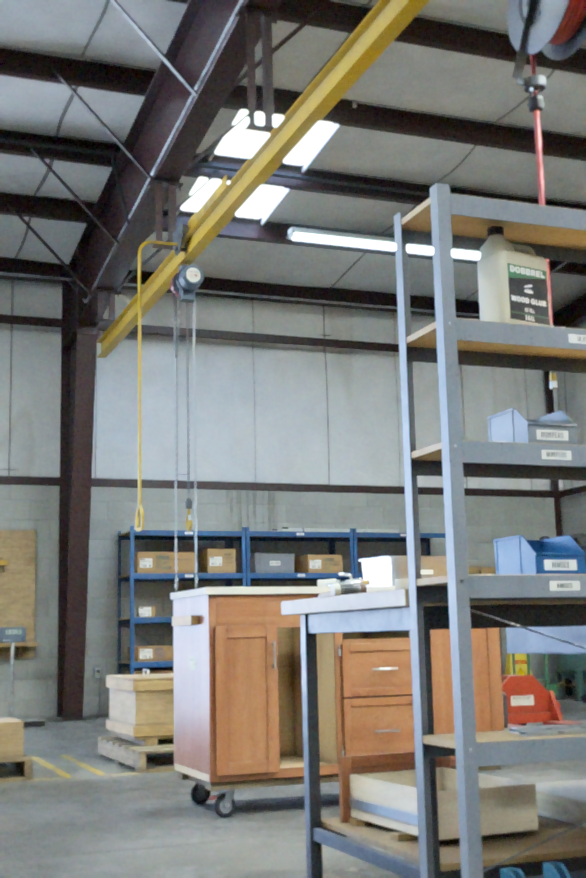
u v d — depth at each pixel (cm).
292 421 1346.8
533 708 901.6
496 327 285.0
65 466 1225.6
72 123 982.3
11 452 1227.6
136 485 1250.3
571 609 315.2
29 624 1184.2
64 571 1206.8
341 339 1388.6
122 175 1031.5
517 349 307.5
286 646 579.2
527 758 268.1
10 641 1125.5
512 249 298.4
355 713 523.9
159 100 913.2
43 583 1198.2
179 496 1266.1
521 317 295.2
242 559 1211.4
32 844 447.3
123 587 1227.2
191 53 825.9
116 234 1043.9
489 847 309.0
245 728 504.5
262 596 518.9
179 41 847.8
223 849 427.0
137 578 1168.6
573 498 1415.3
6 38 863.1
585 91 977.4
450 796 315.6
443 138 1010.3
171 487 1264.0
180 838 452.9
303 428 1349.5
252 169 687.5
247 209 1172.4
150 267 1282.9
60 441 1228.2
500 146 1029.9
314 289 1368.0
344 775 357.8
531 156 1086.2
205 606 512.8
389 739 527.7
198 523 1269.0
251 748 504.0
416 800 320.9
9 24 844.0
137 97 948.3
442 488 1383.7
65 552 1210.4
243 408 1325.5
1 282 1253.9
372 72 929.2
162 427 1288.5
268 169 660.7
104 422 1266.5
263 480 1322.9
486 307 298.2
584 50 922.3
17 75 881.0
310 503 1320.0
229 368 1329.5
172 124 871.6
